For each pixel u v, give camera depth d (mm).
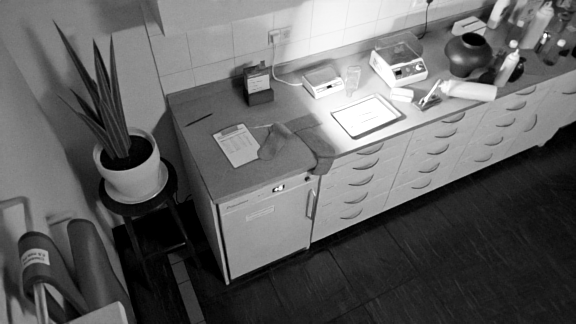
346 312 2245
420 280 2380
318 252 2465
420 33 2361
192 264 2384
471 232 2599
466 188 2818
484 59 1993
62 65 1576
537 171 2941
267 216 1922
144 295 2259
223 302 2252
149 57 1717
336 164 1881
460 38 2030
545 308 2309
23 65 1512
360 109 1951
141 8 1549
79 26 1502
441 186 2820
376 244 2516
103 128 1576
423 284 2366
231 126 1828
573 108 2769
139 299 2244
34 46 1482
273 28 1889
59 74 1596
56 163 1552
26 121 1336
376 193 2309
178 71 1821
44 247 771
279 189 1799
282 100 1971
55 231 1200
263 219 1925
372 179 2160
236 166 1697
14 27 1410
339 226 2403
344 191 2111
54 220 1136
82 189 1906
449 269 2432
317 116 1905
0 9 1354
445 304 2297
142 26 1609
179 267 2369
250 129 1841
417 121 1918
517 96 2241
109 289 1066
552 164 2989
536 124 2672
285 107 1941
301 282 2342
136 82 1774
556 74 2193
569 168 2971
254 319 2201
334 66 2154
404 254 2483
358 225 2596
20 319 761
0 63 1284
